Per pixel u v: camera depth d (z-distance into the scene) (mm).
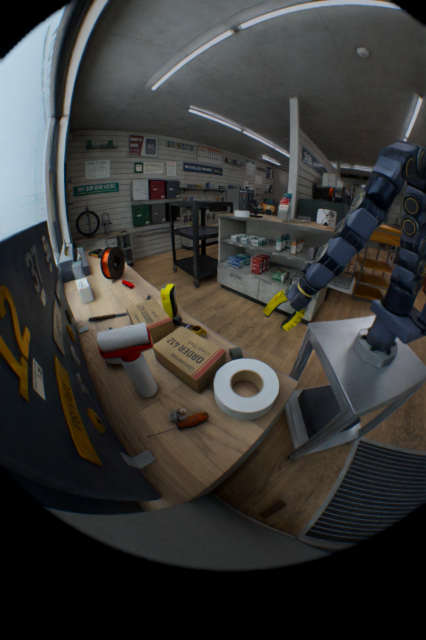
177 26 420
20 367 66
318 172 2307
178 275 2559
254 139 3154
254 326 1568
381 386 317
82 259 1008
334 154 3301
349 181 6508
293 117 1525
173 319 622
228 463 209
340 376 387
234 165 4417
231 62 912
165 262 3048
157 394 355
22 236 162
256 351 1281
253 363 418
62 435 66
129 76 895
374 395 299
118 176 2434
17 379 54
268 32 505
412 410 518
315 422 537
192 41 610
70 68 320
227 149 4009
